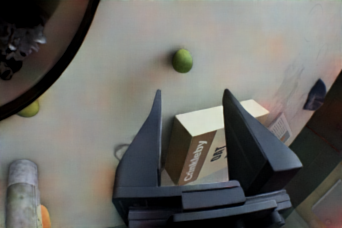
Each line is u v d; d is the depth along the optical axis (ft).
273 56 0.970
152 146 0.321
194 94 0.833
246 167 0.372
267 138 0.339
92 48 0.509
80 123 0.633
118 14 0.488
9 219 0.393
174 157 0.924
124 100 0.672
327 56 1.435
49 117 0.557
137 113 0.738
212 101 0.925
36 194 0.525
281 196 0.267
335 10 1.066
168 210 0.258
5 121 0.478
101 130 0.698
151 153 0.309
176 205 0.262
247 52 0.843
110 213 1.108
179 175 0.910
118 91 0.638
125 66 0.597
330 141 4.510
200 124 0.817
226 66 0.828
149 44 0.592
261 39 0.838
